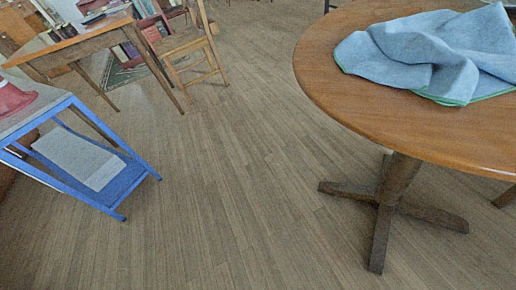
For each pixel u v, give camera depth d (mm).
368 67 331
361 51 379
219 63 1728
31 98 828
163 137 1590
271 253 882
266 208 1022
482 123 237
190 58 2538
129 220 1150
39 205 1385
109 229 1139
